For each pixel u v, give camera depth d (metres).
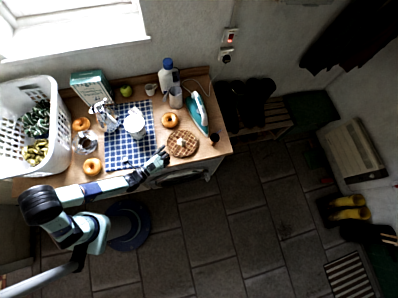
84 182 0.972
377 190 1.555
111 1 0.909
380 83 1.368
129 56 1.003
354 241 1.813
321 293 1.625
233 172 1.983
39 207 0.491
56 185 0.953
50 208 0.507
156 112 1.150
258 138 2.039
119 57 0.991
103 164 1.014
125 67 1.069
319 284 1.652
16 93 0.929
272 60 1.316
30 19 0.858
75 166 0.997
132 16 0.954
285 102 1.859
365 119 1.554
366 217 1.631
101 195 0.702
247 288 1.608
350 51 1.283
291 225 1.832
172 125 1.095
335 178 2.022
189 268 1.635
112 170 1.000
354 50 1.280
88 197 0.644
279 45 1.184
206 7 0.839
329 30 1.061
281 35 1.103
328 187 2.001
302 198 1.937
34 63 0.874
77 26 0.904
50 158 0.763
